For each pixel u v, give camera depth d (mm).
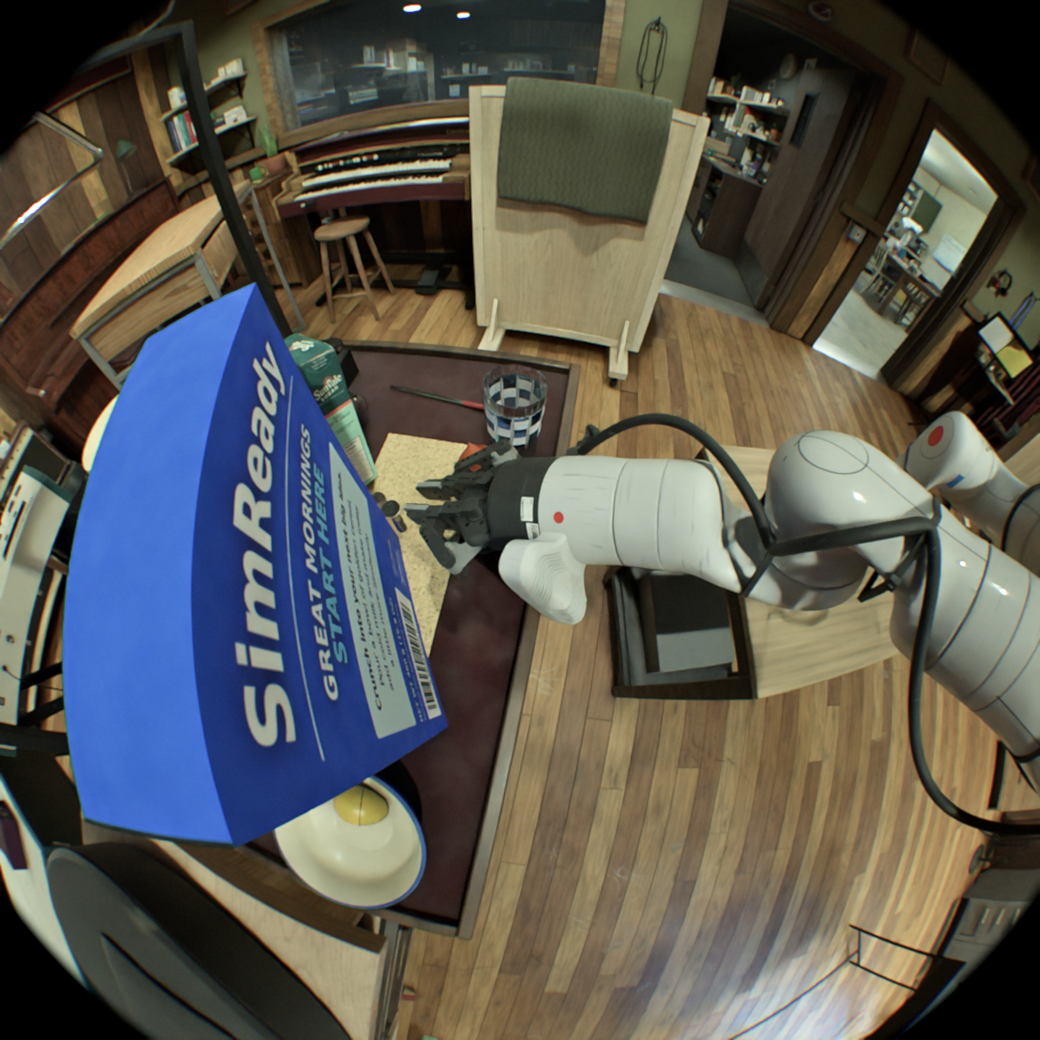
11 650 189
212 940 129
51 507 306
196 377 94
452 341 1721
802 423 1631
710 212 2231
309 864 216
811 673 400
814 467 135
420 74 1101
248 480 106
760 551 192
